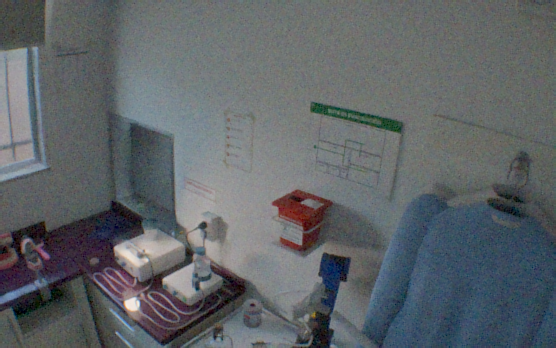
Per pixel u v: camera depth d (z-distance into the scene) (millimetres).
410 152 1043
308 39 1139
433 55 933
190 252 1725
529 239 723
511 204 797
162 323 1324
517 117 842
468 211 807
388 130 1060
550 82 767
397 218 1117
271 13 1191
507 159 869
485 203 788
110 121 1943
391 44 993
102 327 1695
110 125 1952
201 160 1566
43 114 1637
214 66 1395
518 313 772
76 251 1669
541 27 743
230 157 1460
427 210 871
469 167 951
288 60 1202
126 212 2009
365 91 1077
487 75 862
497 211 753
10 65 1479
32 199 1693
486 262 796
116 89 1843
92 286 1592
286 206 1174
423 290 916
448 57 911
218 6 1313
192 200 1670
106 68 1863
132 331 1354
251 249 1524
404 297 968
